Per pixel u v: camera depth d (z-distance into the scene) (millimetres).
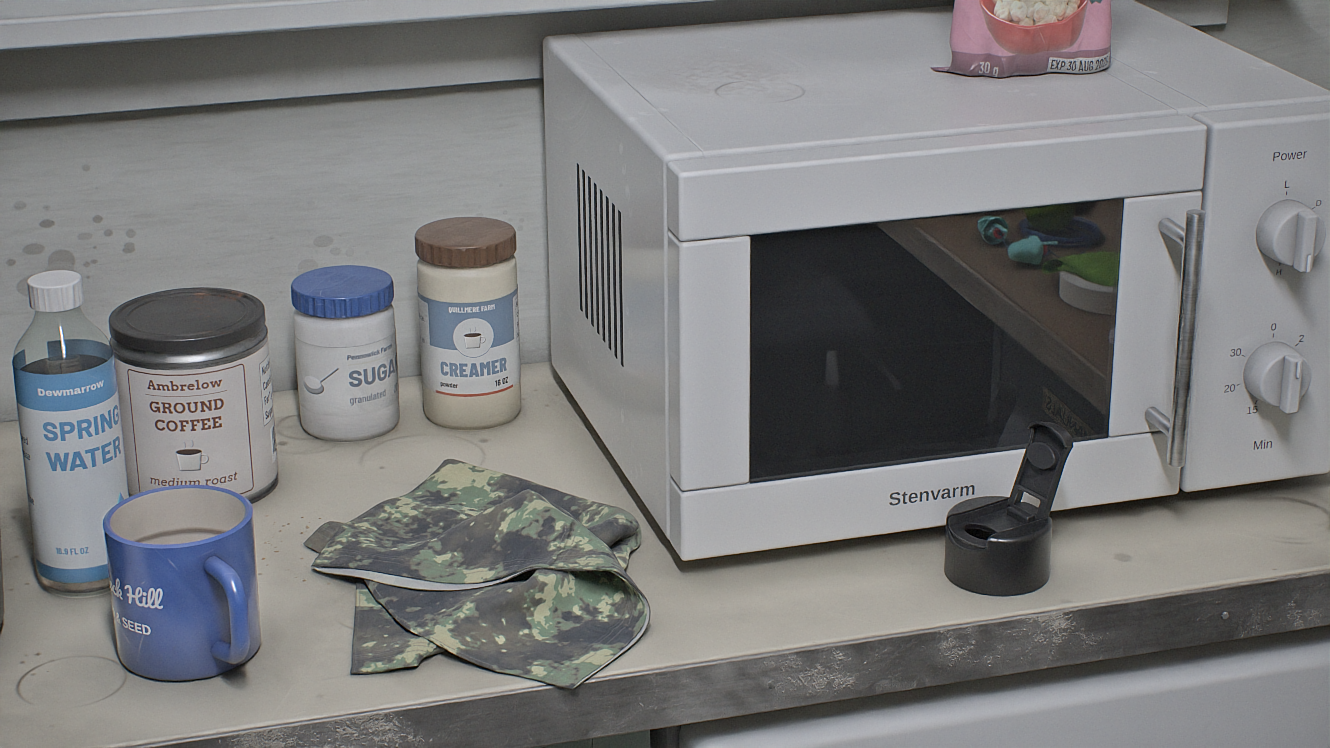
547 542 1451
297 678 1353
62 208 1677
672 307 1413
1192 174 1462
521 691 1340
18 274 1685
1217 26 1885
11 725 1306
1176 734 1496
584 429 1693
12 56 1613
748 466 1448
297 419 1716
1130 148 1443
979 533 1490
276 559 1499
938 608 1428
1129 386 1504
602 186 1552
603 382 1612
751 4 1749
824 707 1444
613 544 1501
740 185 1379
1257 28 1896
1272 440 1551
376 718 1320
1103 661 1496
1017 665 1430
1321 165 1486
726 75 1570
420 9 1596
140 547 1317
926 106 1492
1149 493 1538
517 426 1700
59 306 1392
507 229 1676
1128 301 1481
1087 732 1475
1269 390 1509
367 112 1714
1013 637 1422
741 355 1419
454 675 1355
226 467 1556
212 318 1556
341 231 1741
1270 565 1479
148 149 1679
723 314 1405
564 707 1351
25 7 1555
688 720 1378
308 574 1479
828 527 1479
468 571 1450
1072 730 1471
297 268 1742
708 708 1379
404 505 1552
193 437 1541
